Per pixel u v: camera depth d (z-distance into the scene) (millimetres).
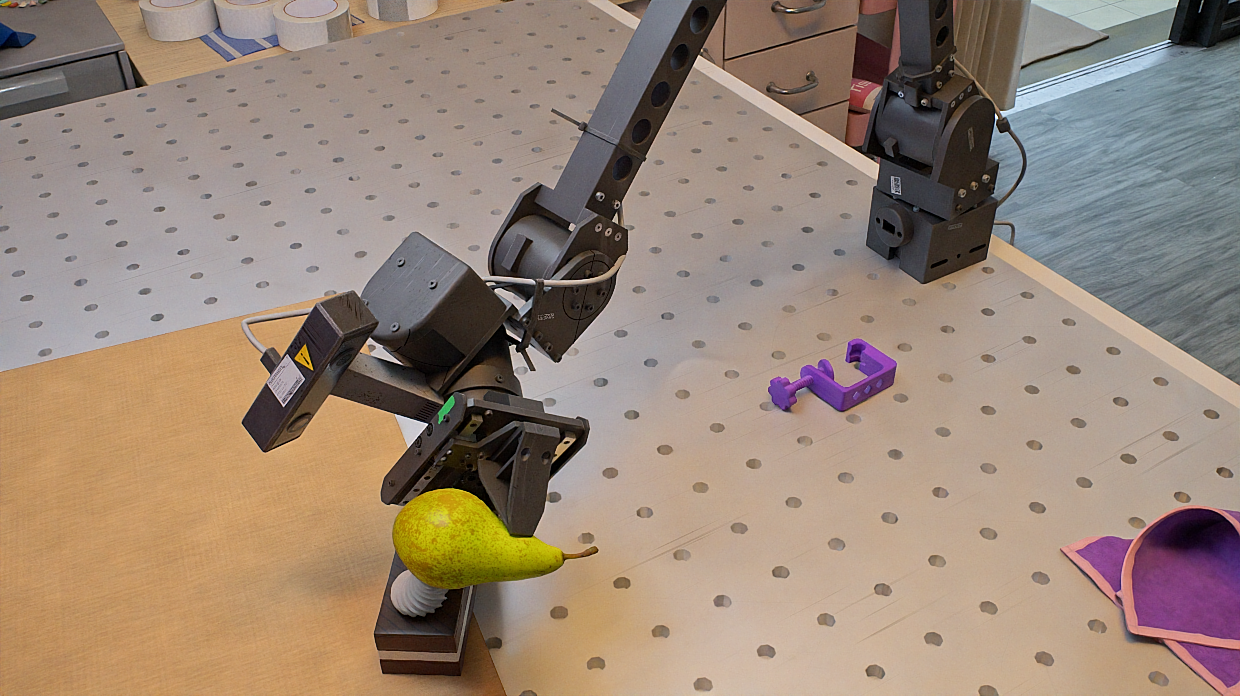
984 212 1108
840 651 777
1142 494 888
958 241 1110
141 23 1855
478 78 1506
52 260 1178
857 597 814
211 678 763
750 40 2170
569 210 773
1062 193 3056
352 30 1789
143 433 958
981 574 828
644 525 872
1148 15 4012
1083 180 3109
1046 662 778
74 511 887
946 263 1118
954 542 853
